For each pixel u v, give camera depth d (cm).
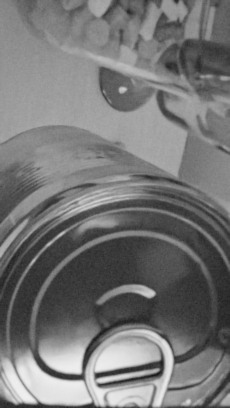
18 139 24.0
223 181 68.0
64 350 15.0
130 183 14.2
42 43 42.3
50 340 15.0
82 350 15.1
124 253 14.8
